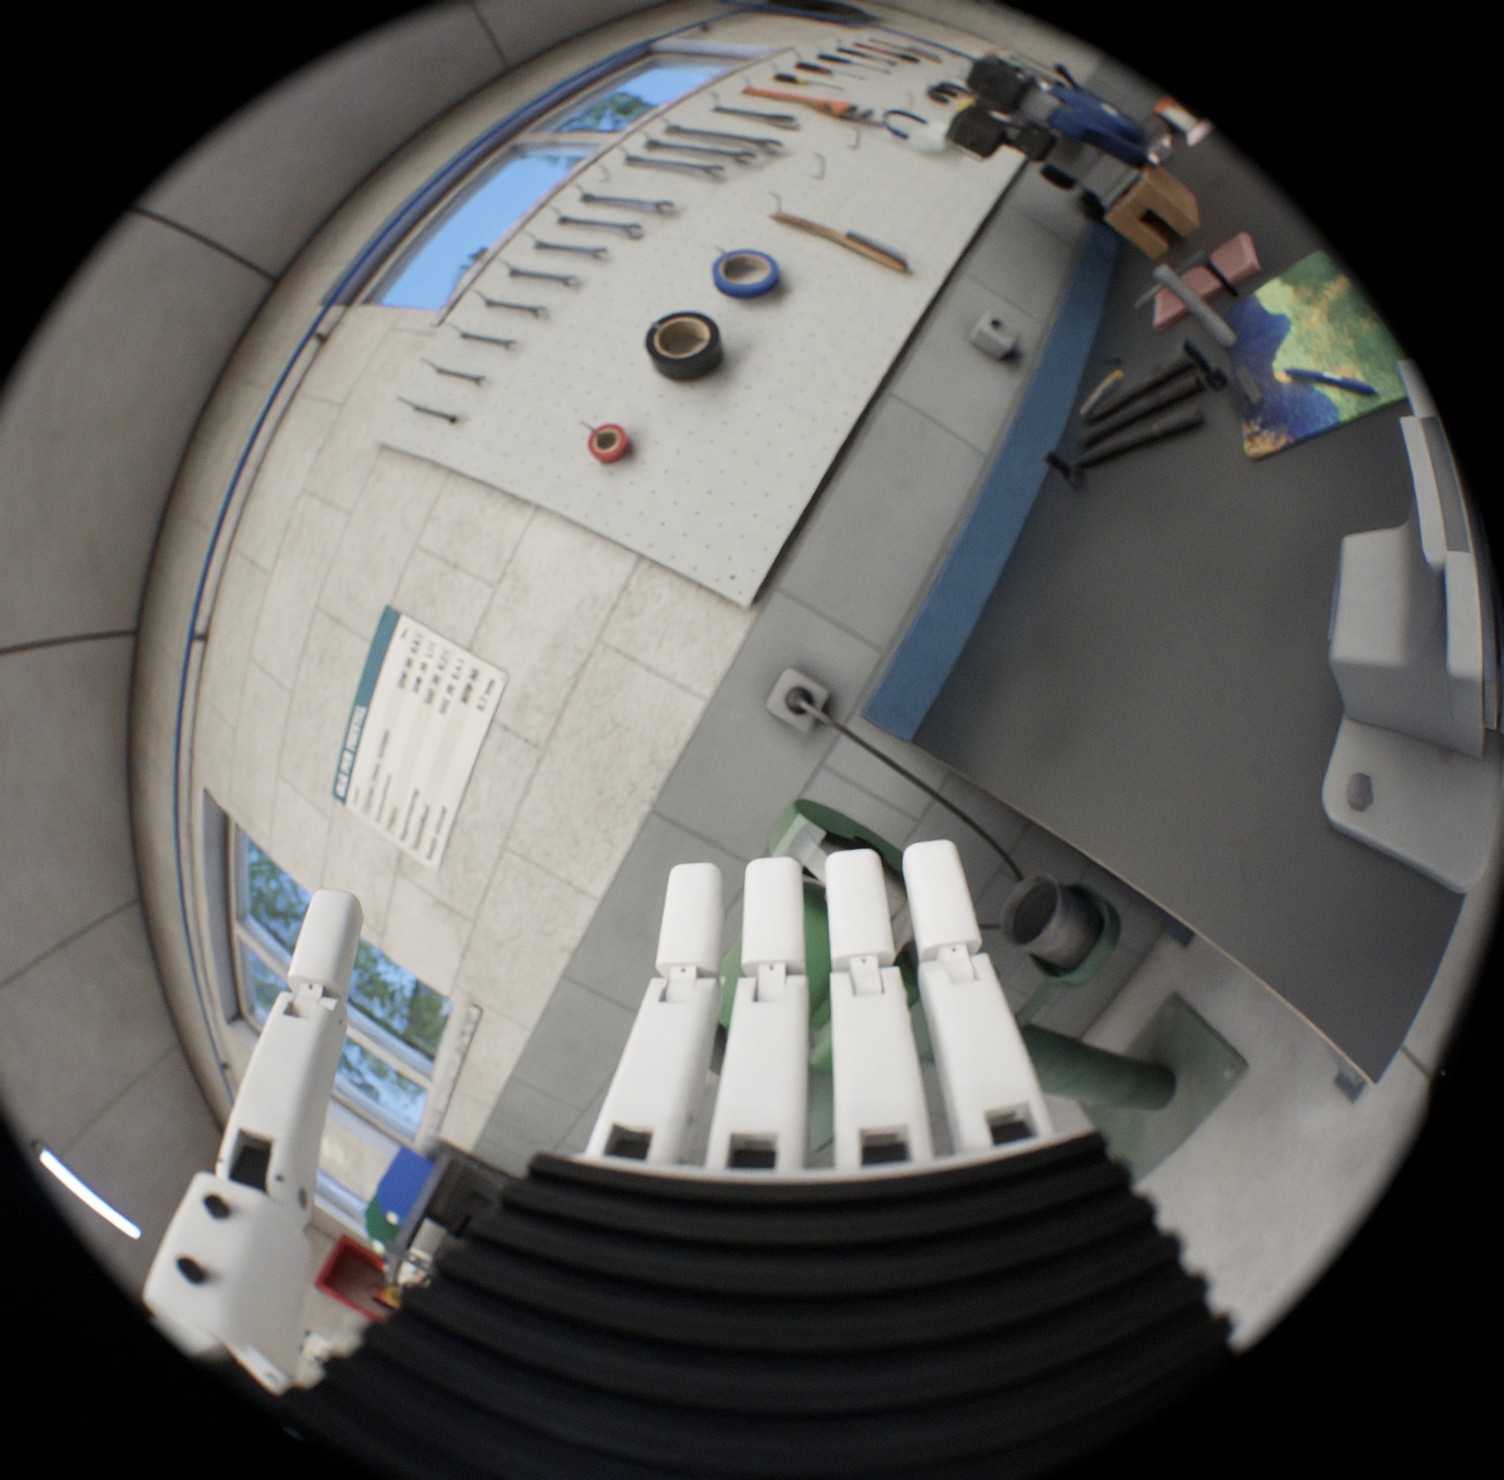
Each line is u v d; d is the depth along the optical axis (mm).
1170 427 300
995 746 495
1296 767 139
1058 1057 502
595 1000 884
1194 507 270
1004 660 556
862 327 591
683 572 697
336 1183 1536
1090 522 454
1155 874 225
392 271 668
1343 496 92
